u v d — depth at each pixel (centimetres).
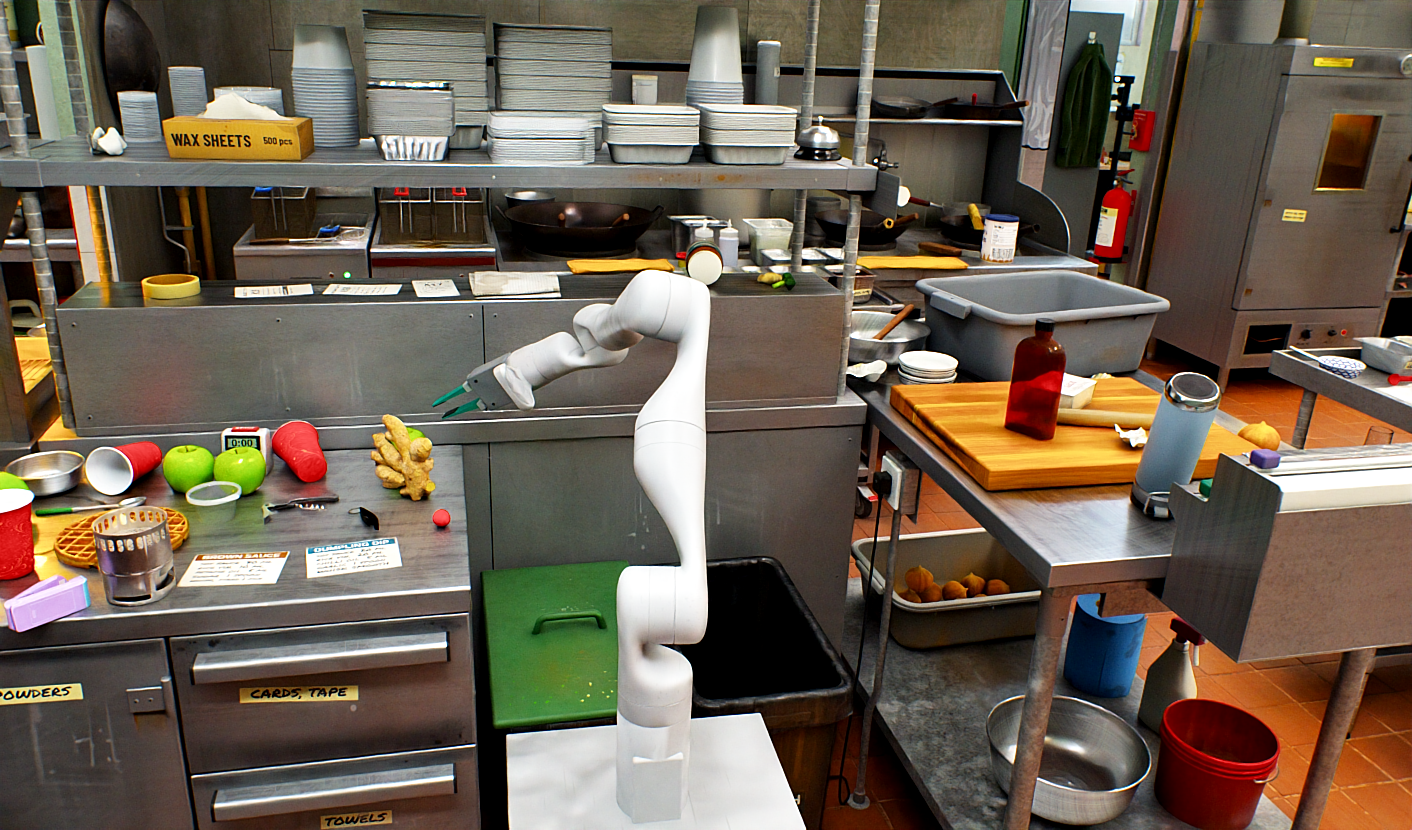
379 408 196.9
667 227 467.4
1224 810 198.7
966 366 239.5
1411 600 149.7
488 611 195.0
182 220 388.4
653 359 205.5
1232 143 508.5
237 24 408.4
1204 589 152.0
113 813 150.7
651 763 130.6
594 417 206.0
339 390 194.0
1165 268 560.3
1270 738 203.6
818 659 192.7
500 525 210.1
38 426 195.7
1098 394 216.5
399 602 149.0
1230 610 147.1
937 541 282.5
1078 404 204.7
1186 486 157.7
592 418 205.9
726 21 208.2
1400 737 271.4
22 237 365.1
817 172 202.4
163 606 143.0
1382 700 286.3
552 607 197.1
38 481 169.6
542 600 199.3
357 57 421.5
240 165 179.6
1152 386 236.7
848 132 470.6
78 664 141.9
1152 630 316.1
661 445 132.6
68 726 144.6
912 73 470.9
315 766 155.5
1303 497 139.3
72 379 183.2
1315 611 146.2
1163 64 543.4
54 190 376.3
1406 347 279.6
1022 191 463.1
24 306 426.5
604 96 210.2
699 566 126.7
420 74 200.3
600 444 208.9
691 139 196.5
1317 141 487.6
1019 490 179.8
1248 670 297.9
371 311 190.4
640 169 194.7
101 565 141.2
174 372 186.4
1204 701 212.5
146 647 142.9
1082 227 714.1
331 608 147.0
